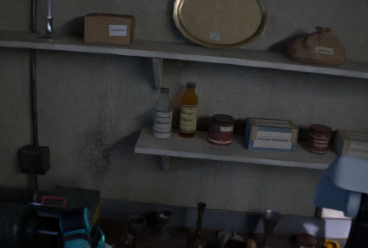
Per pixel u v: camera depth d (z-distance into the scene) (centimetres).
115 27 132.1
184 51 133.1
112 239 159.5
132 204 170.0
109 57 153.0
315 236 170.8
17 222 121.9
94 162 167.2
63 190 133.0
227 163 164.3
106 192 171.4
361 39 145.8
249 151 144.2
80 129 162.9
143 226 146.3
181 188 168.9
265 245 159.1
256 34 142.4
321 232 170.1
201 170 165.8
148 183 168.9
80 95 158.4
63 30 150.6
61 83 157.2
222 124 143.8
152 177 167.9
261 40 148.2
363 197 65.3
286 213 170.3
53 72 156.0
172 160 165.1
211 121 147.3
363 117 155.3
